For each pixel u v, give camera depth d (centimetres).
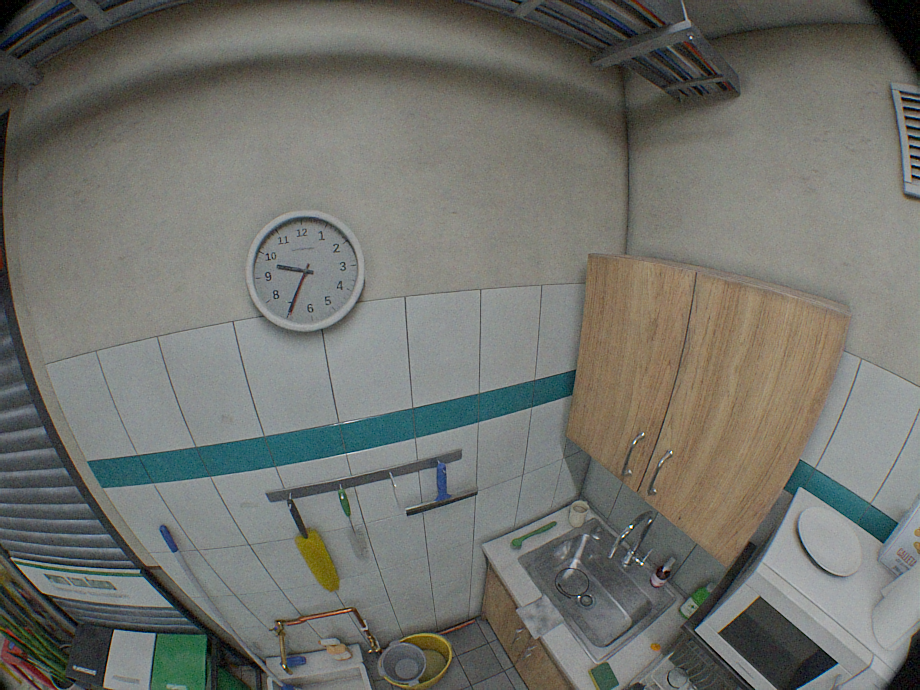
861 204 23.0
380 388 77.9
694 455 55.5
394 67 52.2
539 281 85.7
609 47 43.2
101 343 45.8
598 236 88.7
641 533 91.1
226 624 72.3
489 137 66.2
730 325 45.4
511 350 89.5
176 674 57.6
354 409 77.0
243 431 67.2
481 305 80.9
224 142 45.5
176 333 53.9
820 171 30.2
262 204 53.7
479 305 80.6
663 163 71.8
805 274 41.7
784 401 35.6
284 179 53.7
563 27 40.5
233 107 43.3
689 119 58.0
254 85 43.0
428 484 95.2
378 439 82.6
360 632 116.8
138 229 43.4
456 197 68.9
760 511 38.7
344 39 45.5
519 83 63.0
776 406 37.2
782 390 36.0
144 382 53.1
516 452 105.6
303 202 57.0
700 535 52.4
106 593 56.1
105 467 52.1
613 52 42.4
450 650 114.2
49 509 43.9
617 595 95.3
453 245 72.9
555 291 88.6
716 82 41.9
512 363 91.2
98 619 59.0
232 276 56.1
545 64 62.8
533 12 37.6
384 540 97.3
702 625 37.9
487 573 126.9
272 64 42.5
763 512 38.0
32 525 39.3
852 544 21.1
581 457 124.1
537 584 95.7
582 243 87.2
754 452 41.5
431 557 110.3
